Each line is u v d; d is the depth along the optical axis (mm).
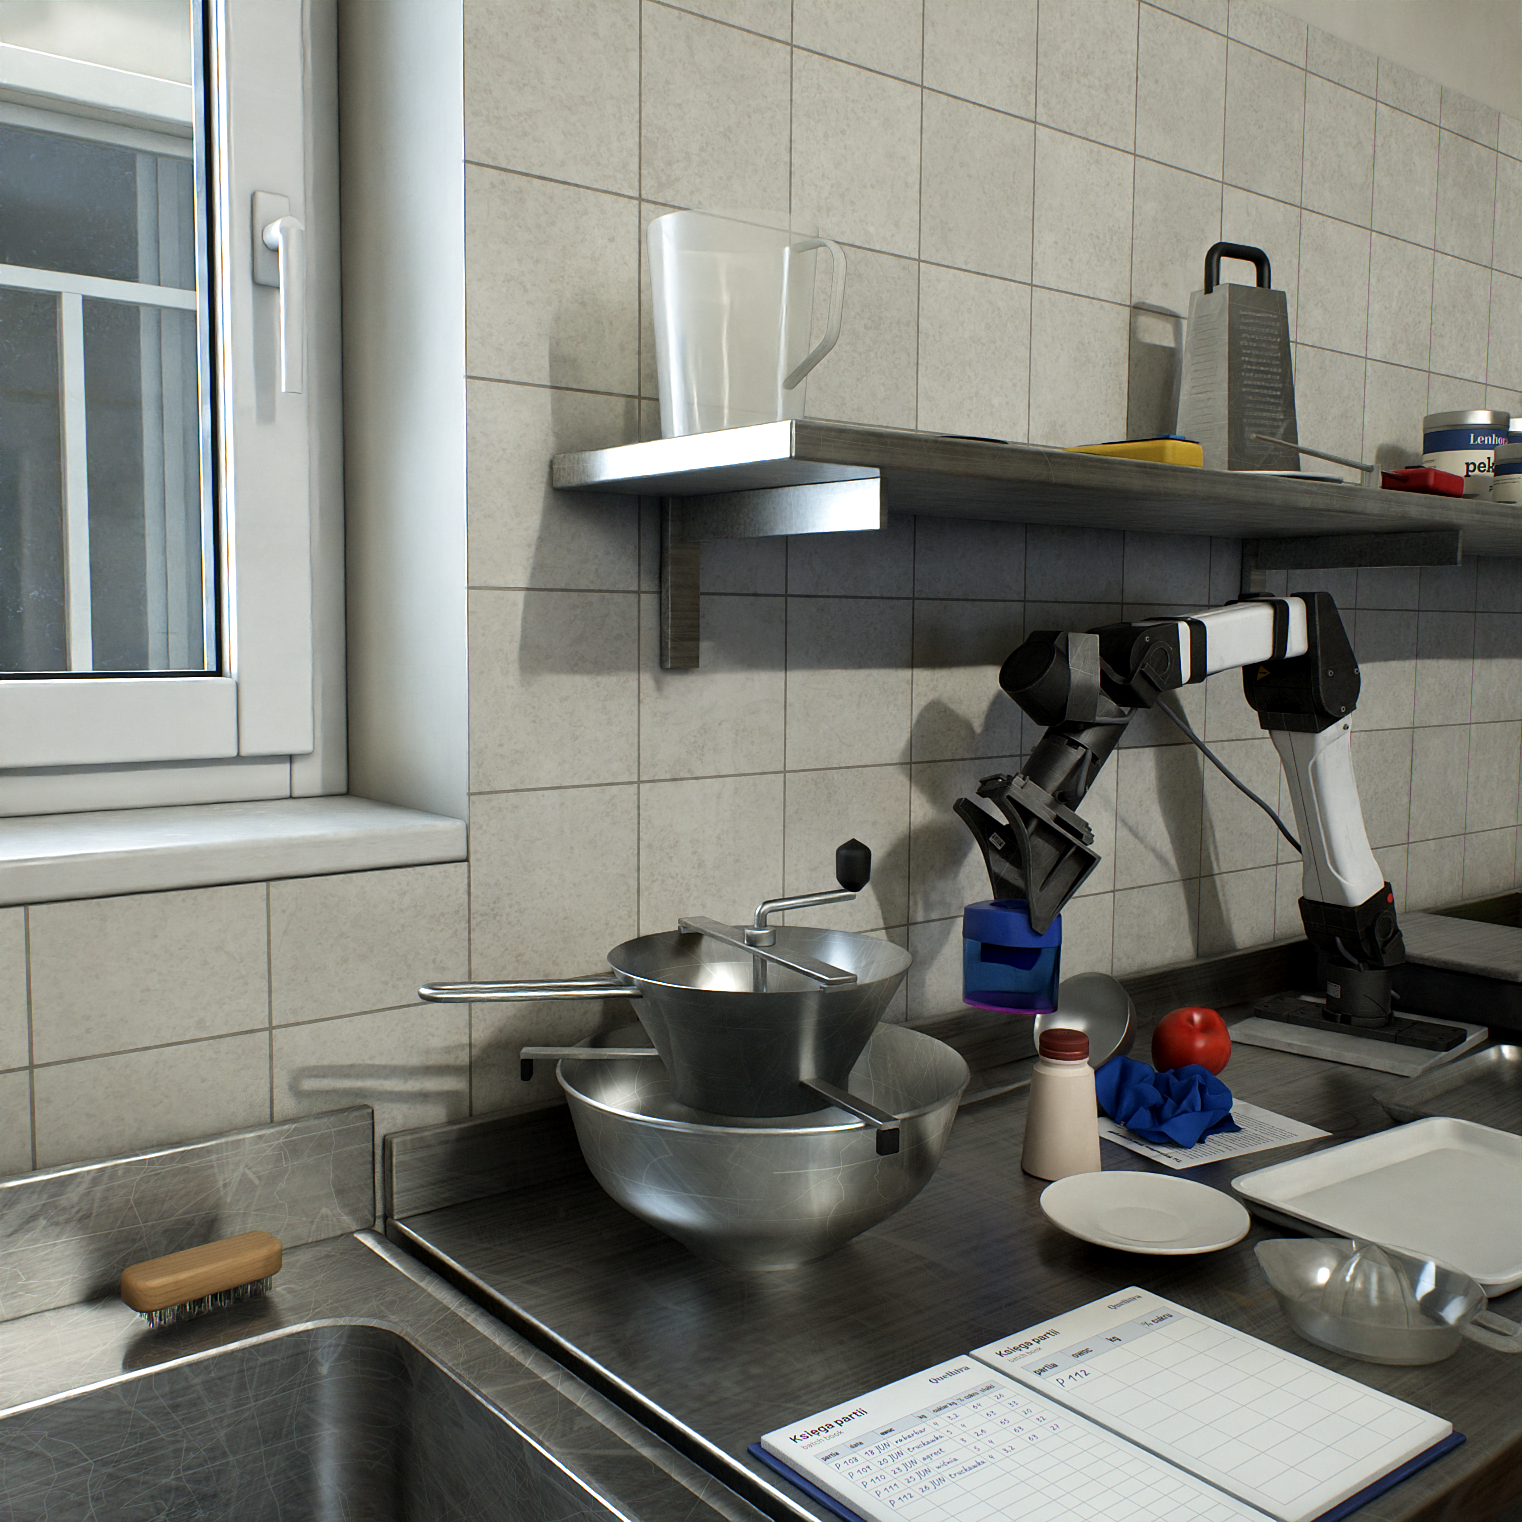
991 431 1430
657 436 1194
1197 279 1611
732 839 1270
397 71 1148
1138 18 1522
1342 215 1774
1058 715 1277
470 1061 1129
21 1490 829
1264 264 1488
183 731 1163
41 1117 942
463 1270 1004
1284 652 1425
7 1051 927
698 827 1247
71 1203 943
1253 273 1673
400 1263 1013
